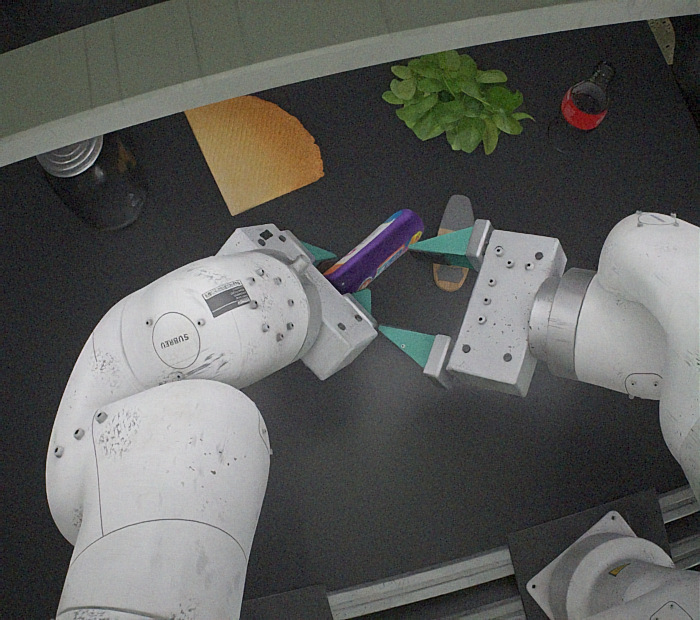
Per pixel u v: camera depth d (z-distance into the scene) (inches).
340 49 8.73
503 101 35.03
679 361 14.91
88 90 8.62
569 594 27.02
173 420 13.06
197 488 12.36
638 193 35.02
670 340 15.24
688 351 14.60
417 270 34.28
